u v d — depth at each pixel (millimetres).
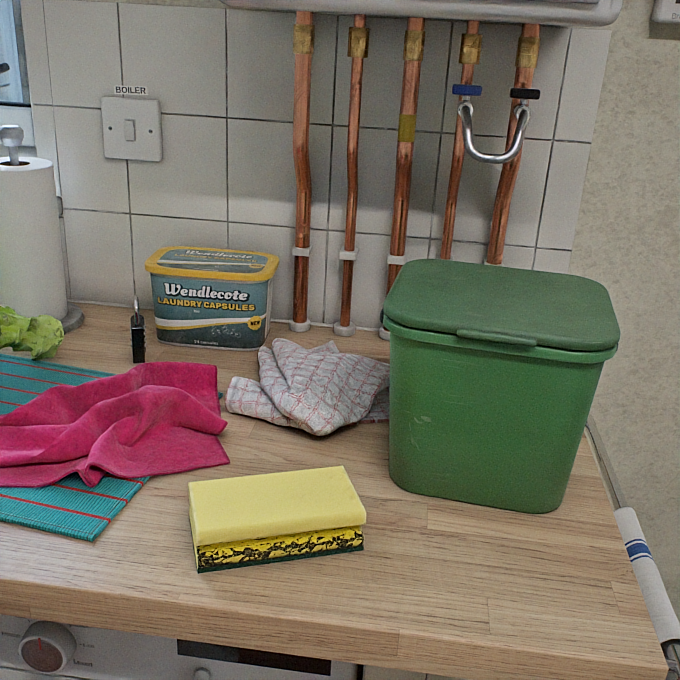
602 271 1090
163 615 618
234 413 902
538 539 711
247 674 724
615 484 932
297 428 877
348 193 1058
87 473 739
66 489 738
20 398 900
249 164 1086
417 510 743
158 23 1026
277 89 1040
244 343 1060
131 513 715
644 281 1088
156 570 645
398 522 724
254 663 716
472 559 679
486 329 663
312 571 654
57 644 713
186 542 681
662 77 981
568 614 622
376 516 731
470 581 653
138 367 872
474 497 751
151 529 695
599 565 681
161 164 1103
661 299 1095
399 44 999
